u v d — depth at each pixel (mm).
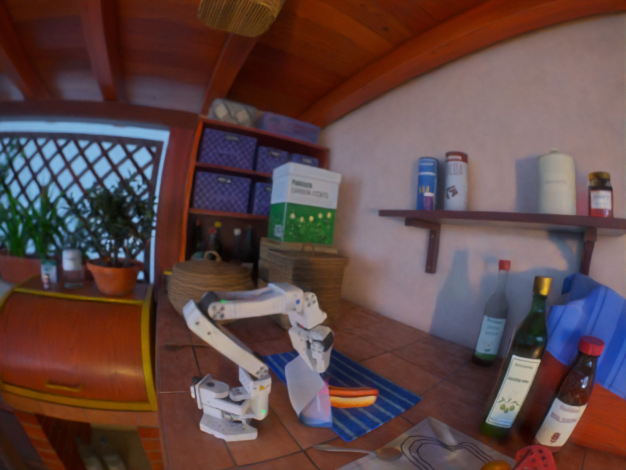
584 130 383
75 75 763
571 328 253
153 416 575
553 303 469
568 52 357
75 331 526
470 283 716
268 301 324
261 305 317
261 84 1208
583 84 348
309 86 1229
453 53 691
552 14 314
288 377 468
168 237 1239
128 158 1113
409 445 295
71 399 417
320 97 1338
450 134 801
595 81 308
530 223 432
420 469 237
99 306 664
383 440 314
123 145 1091
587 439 142
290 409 393
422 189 801
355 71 1068
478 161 710
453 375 516
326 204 1101
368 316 997
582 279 335
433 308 827
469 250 732
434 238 823
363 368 566
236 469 230
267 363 552
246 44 754
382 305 1039
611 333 187
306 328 380
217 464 229
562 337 258
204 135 1085
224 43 853
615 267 315
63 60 609
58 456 321
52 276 663
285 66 1053
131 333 648
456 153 656
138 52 783
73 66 689
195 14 648
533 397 275
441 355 637
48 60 547
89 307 633
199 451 245
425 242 887
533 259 541
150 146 1171
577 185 424
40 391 351
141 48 763
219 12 412
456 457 246
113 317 654
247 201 1232
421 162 807
